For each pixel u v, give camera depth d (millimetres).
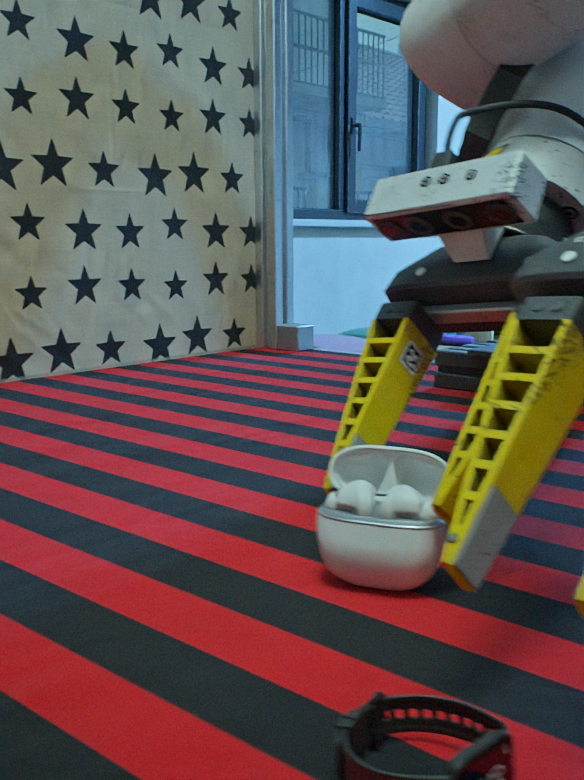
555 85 477
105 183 1039
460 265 451
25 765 264
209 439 691
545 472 592
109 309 1064
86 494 543
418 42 496
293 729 283
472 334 4575
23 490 552
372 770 236
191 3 1108
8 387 934
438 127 4495
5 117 933
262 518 496
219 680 315
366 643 343
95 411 803
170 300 1135
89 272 1036
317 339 3532
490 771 235
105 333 1063
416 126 4458
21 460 627
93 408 818
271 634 351
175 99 1106
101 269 1048
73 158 1002
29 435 706
